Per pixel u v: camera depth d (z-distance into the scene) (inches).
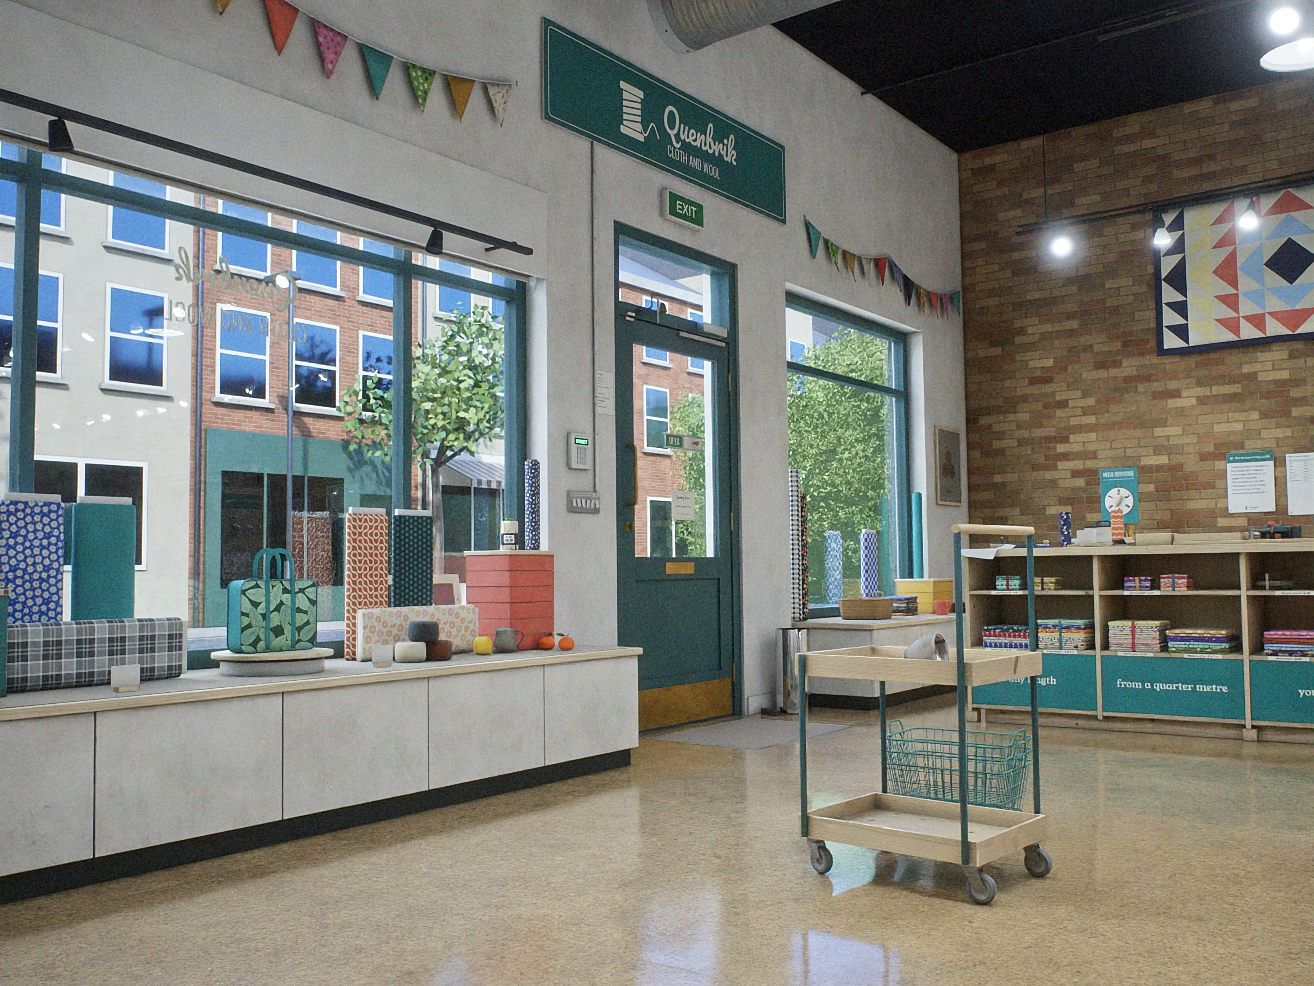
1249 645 213.17
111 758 123.97
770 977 93.56
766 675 268.52
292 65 171.80
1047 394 354.15
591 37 228.16
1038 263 357.43
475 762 166.16
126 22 151.22
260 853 136.67
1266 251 317.20
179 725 130.40
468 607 186.76
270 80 168.63
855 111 318.01
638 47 240.30
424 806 160.20
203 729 132.72
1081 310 348.89
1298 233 312.67
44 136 141.62
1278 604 225.60
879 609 286.74
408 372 194.05
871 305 320.13
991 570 255.68
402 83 188.77
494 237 192.98
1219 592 215.68
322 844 141.02
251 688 137.41
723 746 215.14
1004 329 363.17
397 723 155.24
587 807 161.68
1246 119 322.97
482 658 175.99
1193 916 107.70
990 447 364.40
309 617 158.73
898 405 346.68
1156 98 330.67
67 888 120.99
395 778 154.53
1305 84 314.20
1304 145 313.84
